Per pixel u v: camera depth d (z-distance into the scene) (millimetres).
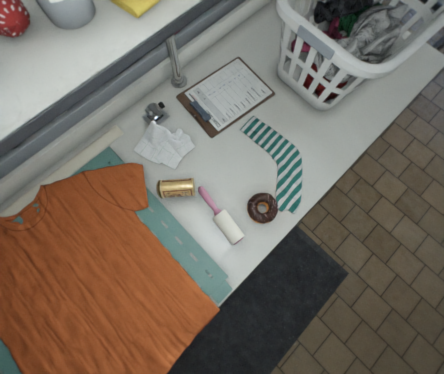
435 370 1389
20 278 650
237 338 1417
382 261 1559
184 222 727
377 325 1453
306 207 743
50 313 627
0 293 640
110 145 797
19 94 340
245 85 864
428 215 1647
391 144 1798
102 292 641
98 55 360
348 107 847
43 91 342
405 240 1598
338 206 1660
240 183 764
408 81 880
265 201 711
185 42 886
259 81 870
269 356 1393
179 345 614
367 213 1647
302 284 1505
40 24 377
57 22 362
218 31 884
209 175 770
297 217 734
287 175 768
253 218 699
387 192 1691
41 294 638
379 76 569
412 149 1787
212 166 779
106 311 629
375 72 556
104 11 385
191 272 665
